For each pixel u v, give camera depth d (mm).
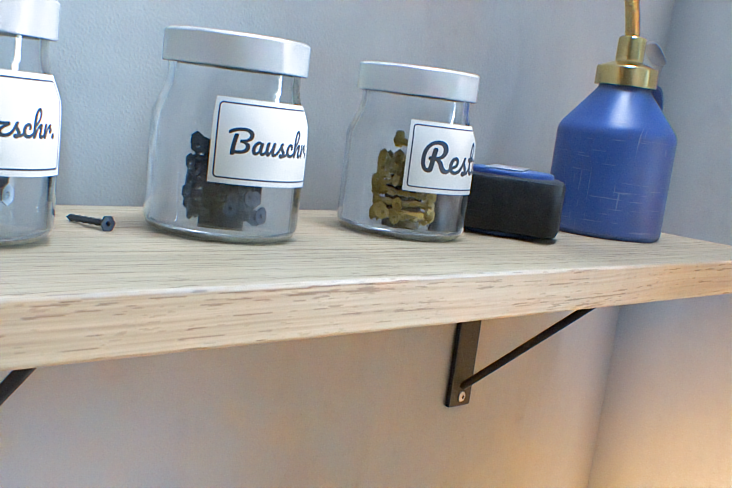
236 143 411
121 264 345
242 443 602
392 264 424
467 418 767
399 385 698
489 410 786
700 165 842
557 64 748
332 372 646
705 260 595
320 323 368
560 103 762
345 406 662
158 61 502
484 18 676
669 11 848
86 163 486
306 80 575
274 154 420
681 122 851
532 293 465
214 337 333
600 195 639
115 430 533
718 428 844
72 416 512
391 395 694
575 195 647
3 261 324
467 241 539
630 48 649
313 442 647
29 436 497
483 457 795
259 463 616
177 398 559
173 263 360
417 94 495
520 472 841
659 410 880
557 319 829
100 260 348
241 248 415
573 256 532
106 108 487
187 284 325
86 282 308
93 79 478
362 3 593
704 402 852
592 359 886
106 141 491
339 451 668
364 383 671
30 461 500
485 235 579
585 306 502
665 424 877
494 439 801
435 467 751
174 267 352
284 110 422
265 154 417
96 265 338
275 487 631
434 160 500
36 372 491
